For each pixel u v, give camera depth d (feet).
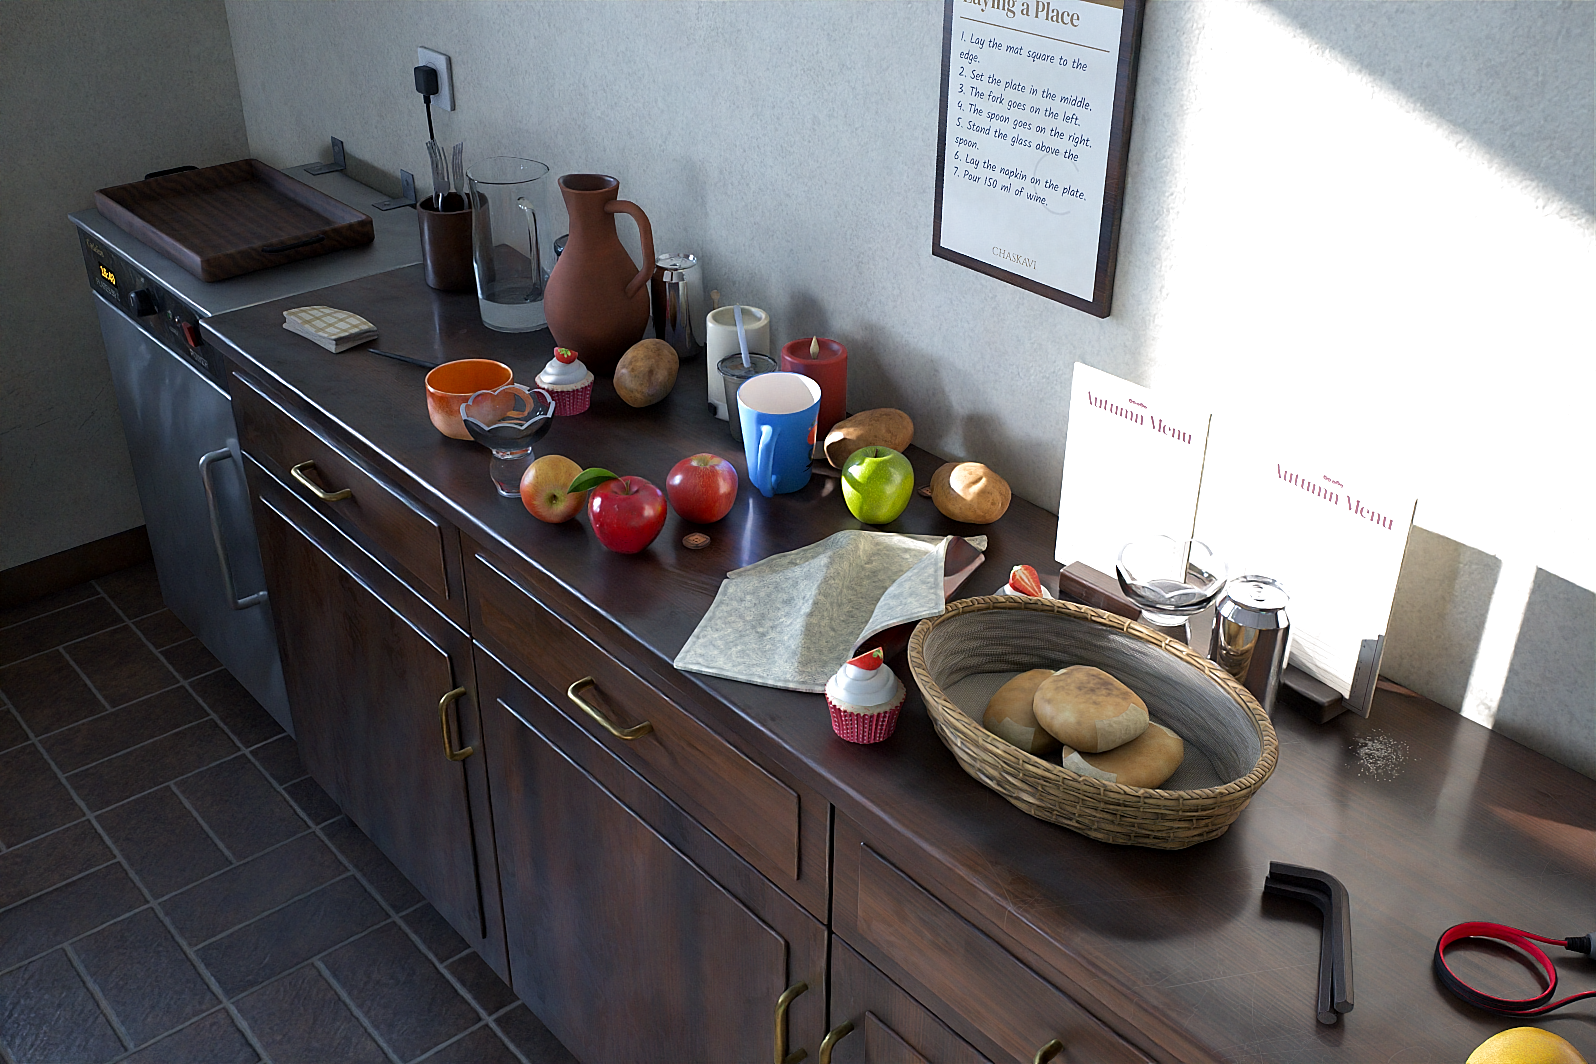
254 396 6.931
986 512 5.321
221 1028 7.267
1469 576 4.465
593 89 7.007
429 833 7.036
